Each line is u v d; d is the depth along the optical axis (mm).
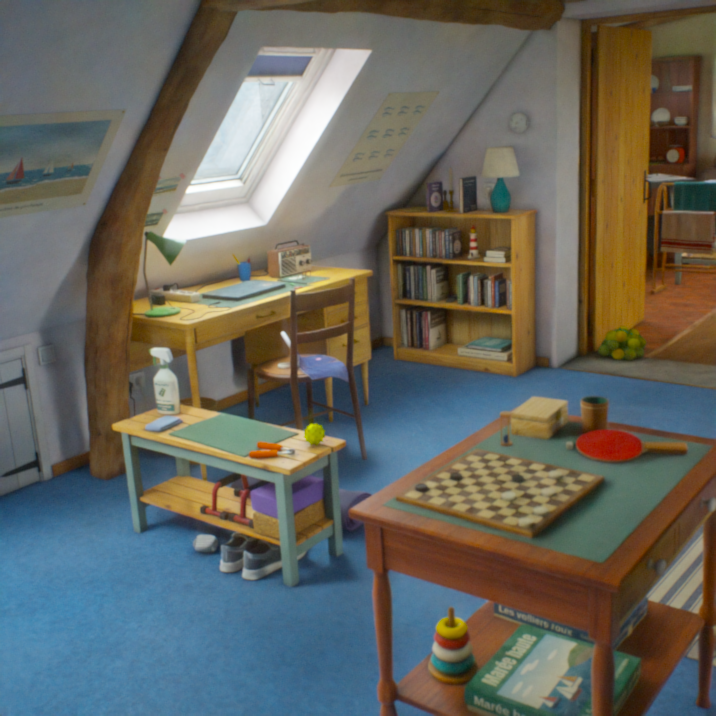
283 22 3513
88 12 2819
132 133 3427
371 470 4103
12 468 4053
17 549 3521
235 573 3245
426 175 5700
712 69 9336
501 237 5492
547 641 2172
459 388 5217
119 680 2660
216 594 3109
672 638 2258
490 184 5464
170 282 4549
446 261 5468
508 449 2271
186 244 4358
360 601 3016
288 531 3079
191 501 3508
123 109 3283
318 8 3454
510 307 5323
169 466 4280
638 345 5553
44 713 2528
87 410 4112
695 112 9429
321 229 5274
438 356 5673
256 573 3185
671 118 9671
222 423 3452
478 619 2387
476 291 5447
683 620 2333
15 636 2919
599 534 1805
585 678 2026
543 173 5253
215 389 5018
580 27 5235
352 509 1981
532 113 5204
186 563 3338
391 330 6195
